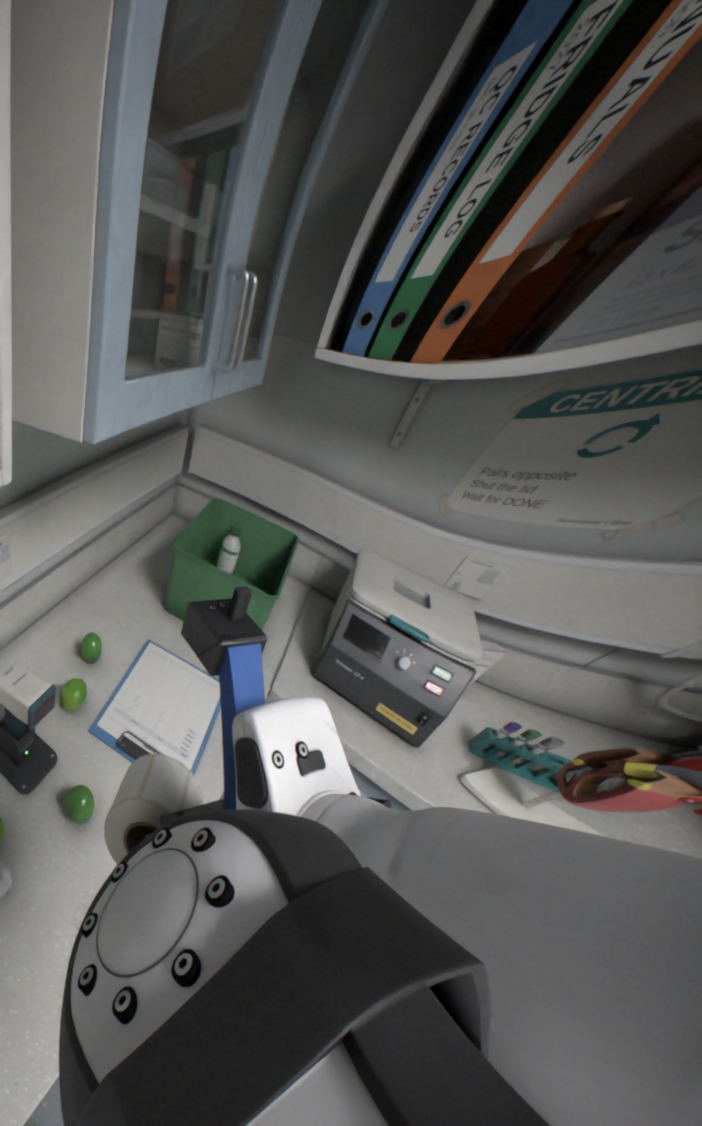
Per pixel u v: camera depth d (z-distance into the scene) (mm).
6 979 543
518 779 690
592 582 708
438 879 100
